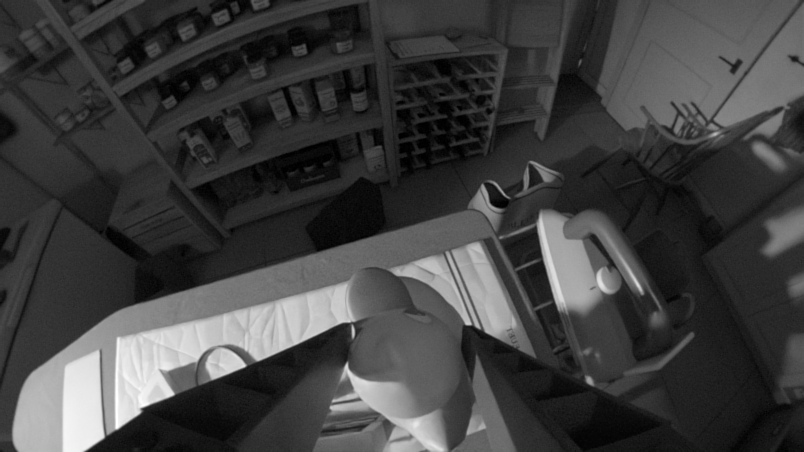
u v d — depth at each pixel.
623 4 1.520
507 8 1.129
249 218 1.507
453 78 1.211
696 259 1.310
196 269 1.459
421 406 0.083
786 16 0.513
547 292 1.307
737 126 0.620
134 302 1.141
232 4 0.722
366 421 0.248
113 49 0.712
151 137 0.881
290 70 0.954
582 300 0.333
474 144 1.866
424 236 0.444
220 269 1.456
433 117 1.440
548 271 0.410
